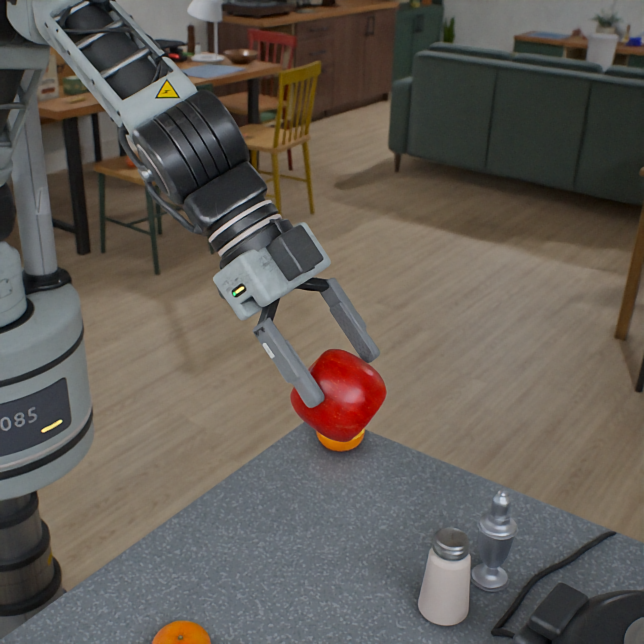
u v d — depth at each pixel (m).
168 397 3.104
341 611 0.980
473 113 5.158
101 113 5.658
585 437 2.956
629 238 4.711
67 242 4.407
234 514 1.126
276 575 1.028
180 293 3.898
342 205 5.058
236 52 5.000
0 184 1.198
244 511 1.132
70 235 4.496
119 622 0.956
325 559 1.056
